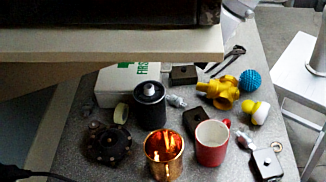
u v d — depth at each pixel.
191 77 0.904
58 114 0.713
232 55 1.057
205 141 0.765
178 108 0.850
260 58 1.063
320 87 1.186
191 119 0.784
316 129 1.735
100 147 0.670
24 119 0.565
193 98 0.886
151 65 0.865
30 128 0.587
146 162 0.709
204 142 0.766
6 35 0.368
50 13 0.367
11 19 0.363
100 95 0.778
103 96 0.782
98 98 0.784
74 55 0.366
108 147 0.677
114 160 0.664
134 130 0.774
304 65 1.278
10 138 0.513
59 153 0.690
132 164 0.699
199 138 0.734
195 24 0.437
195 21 0.409
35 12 0.362
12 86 0.460
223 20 0.712
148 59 0.388
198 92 0.906
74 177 0.651
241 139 0.771
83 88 0.857
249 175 0.719
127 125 0.782
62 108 0.739
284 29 2.836
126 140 0.705
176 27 0.426
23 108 0.562
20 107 0.551
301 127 1.980
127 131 0.728
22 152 0.552
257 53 1.082
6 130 0.501
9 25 0.385
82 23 0.385
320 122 2.030
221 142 0.757
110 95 0.783
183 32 0.419
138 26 0.418
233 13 0.736
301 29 2.872
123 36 0.397
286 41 2.694
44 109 0.654
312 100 1.128
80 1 0.363
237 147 0.776
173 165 0.641
